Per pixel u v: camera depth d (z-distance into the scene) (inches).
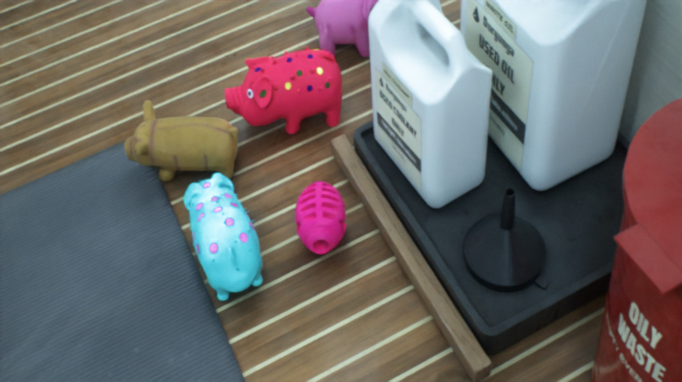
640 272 33.03
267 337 47.39
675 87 46.60
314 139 56.76
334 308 48.14
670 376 34.19
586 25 41.89
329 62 54.87
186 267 50.92
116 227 53.51
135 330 48.45
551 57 42.86
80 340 48.44
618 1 41.93
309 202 48.99
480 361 43.72
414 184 50.20
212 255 46.83
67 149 58.66
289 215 52.82
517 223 45.95
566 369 44.25
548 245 47.56
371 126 54.15
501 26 46.07
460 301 45.27
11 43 66.95
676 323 32.11
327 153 55.83
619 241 31.09
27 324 49.54
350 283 49.11
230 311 48.75
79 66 64.25
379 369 45.40
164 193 54.92
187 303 49.25
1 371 47.68
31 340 48.80
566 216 48.71
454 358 45.34
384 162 52.83
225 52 63.47
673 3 44.46
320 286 49.19
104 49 65.24
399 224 49.92
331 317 47.78
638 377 36.22
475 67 43.69
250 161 56.10
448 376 44.71
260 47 63.41
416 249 48.65
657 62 47.31
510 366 44.70
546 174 48.55
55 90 62.77
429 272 47.55
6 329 49.47
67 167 57.36
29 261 52.53
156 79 62.36
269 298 49.04
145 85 62.06
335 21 59.48
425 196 49.37
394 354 45.87
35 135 59.90
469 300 45.19
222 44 64.12
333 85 54.80
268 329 47.72
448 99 44.01
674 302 31.55
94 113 60.71
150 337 48.04
